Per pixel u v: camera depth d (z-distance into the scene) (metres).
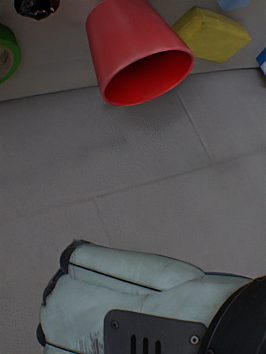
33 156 0.583
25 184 0.562
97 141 0.629
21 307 0.496
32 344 0.482
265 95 0.810
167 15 0.557
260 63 0.775
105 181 0.607
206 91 0.753
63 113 0.627
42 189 0.568
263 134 0.762
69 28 0.505
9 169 0.563
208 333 0.132
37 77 0.574
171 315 0.148
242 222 0.665
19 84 0.571
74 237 0.558
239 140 0.733
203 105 0.736
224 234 0.644
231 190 0.683
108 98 0.501
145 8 0.473
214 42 0.594
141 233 0.595
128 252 0.171
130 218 0.598
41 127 0.605
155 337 0.146
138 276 0.161
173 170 0.657
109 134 0.641
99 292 0.166
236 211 0.670
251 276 0.631
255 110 0.781
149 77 0.538
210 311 0.143
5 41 0.441
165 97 0.711
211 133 0.716
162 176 0.646
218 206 0.661
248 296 0.131
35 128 0.601
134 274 0.162
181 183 0.653
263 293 0.124
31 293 0.508
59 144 0.605
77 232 0.563
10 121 0.591
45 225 0.551
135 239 0.588
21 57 0.519
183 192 0.648
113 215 0.591
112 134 0.643
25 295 0.504
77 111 0.638
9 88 0.569
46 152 0.592
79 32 0.520
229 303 0.136
